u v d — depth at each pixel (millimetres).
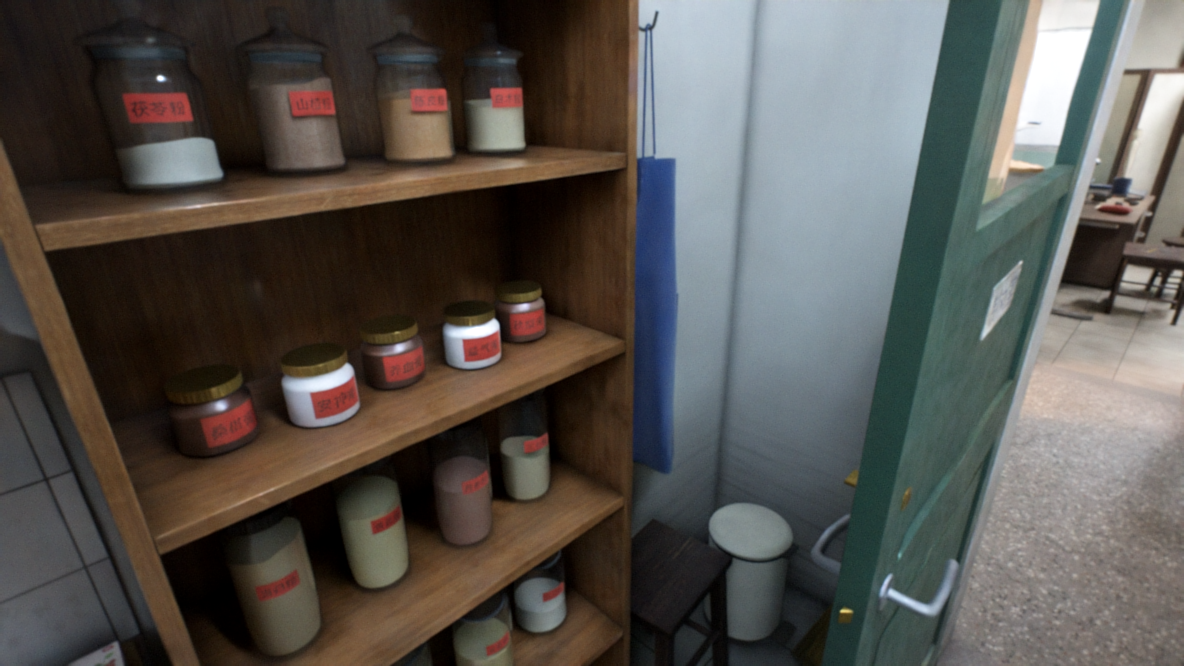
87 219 511
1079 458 2807
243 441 767
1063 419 3131
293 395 791
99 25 714
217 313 886
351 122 948
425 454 1227
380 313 1072
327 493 1093
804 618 1987
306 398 790
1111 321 4388
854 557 731
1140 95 5236
